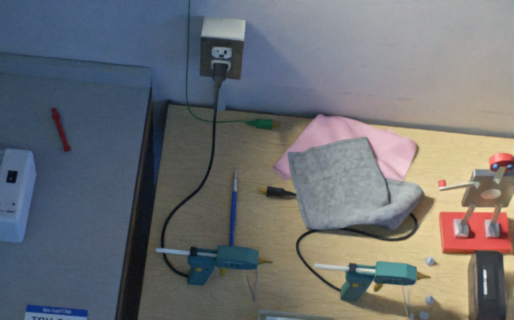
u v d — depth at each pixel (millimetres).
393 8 2127
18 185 2146
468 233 2287
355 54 2246
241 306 2215
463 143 2403
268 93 2374
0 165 2167
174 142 2373
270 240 2282
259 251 2270
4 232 2148
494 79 2273
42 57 2333
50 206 2226
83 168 2267
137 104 2339
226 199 2319
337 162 2348
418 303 2234
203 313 2205
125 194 2245
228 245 2273
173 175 2338
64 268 2169
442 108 2366
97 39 2275
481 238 2284
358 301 2231
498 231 2270
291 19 2177
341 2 2125
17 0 2197
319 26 2187
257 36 2227
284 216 2307
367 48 2228
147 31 2242
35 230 2202
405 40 2199
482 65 2241
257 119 2380
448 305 2235
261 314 2205
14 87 2345
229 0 2147
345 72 2296
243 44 2174
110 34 2259
